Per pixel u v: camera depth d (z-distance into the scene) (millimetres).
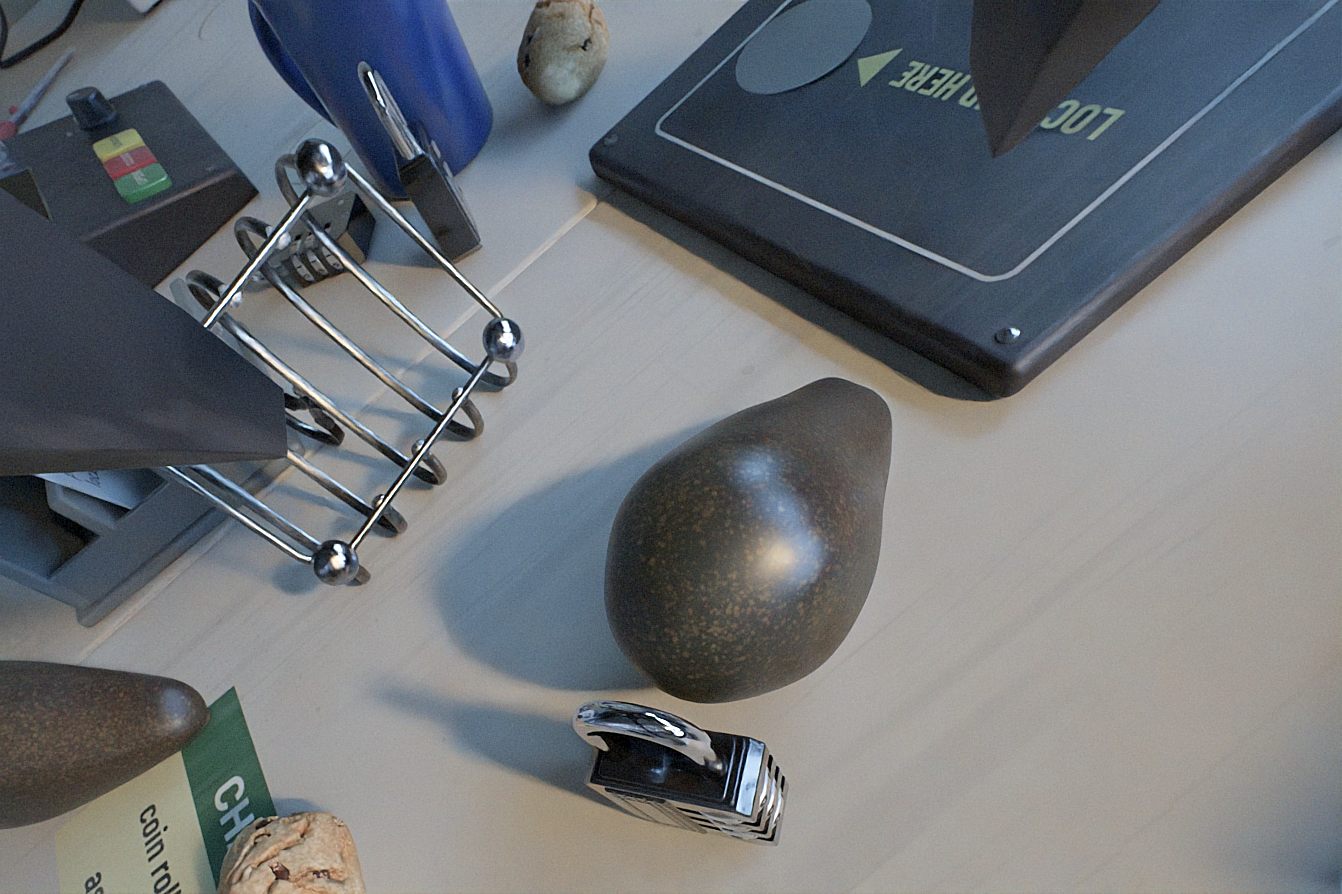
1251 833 153
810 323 252
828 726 195
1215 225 203
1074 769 169
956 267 220
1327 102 197
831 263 240
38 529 341
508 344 257
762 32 303
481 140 377
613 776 161
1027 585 189
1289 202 204
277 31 331
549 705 231
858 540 160
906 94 257
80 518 309
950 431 215
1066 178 218
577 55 346
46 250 73
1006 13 56
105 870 278
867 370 235
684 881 193
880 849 178
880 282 229
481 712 240
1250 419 185
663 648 159
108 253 447
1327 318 188
